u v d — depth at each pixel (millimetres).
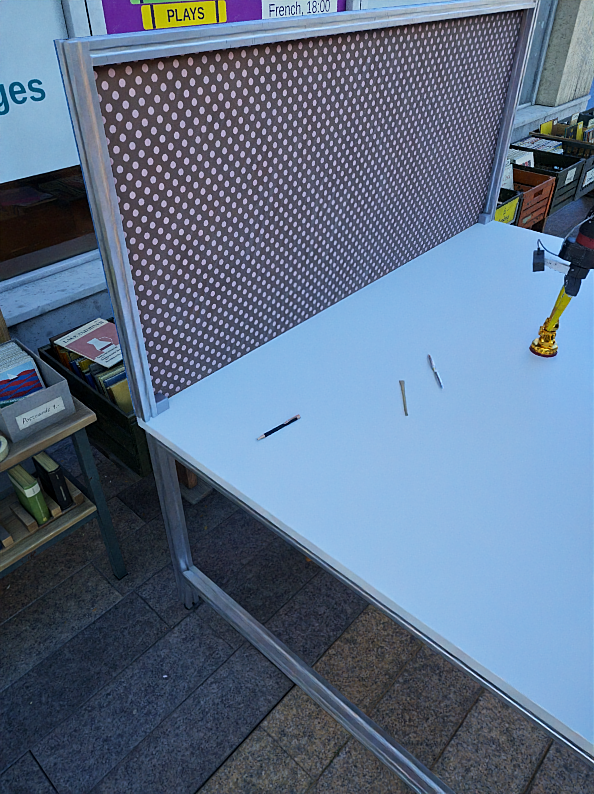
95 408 1965
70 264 2721
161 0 2560
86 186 1137
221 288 1534
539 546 1165
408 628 1094
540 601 1066
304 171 1588
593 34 5516
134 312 1302
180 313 1461
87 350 2007
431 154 2042
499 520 1218
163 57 1146
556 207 3791
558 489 1289
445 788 1374
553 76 5436
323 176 1656
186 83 1207
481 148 2304
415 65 1763
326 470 1337
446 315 1908
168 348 1480
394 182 1940
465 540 1177
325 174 1659
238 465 1351
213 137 1315
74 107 1043
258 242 1567
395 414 1499
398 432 1443
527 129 5282
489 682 1006
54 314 2523
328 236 1790
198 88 1234
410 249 2211
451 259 2256
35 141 2414
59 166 2531
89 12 2316
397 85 1738
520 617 1041
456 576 1109
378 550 1158
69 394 1607
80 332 2103
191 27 1150
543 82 5515
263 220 1547
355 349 1745
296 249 1700
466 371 1652
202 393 1572
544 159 3990
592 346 1756
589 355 1717
